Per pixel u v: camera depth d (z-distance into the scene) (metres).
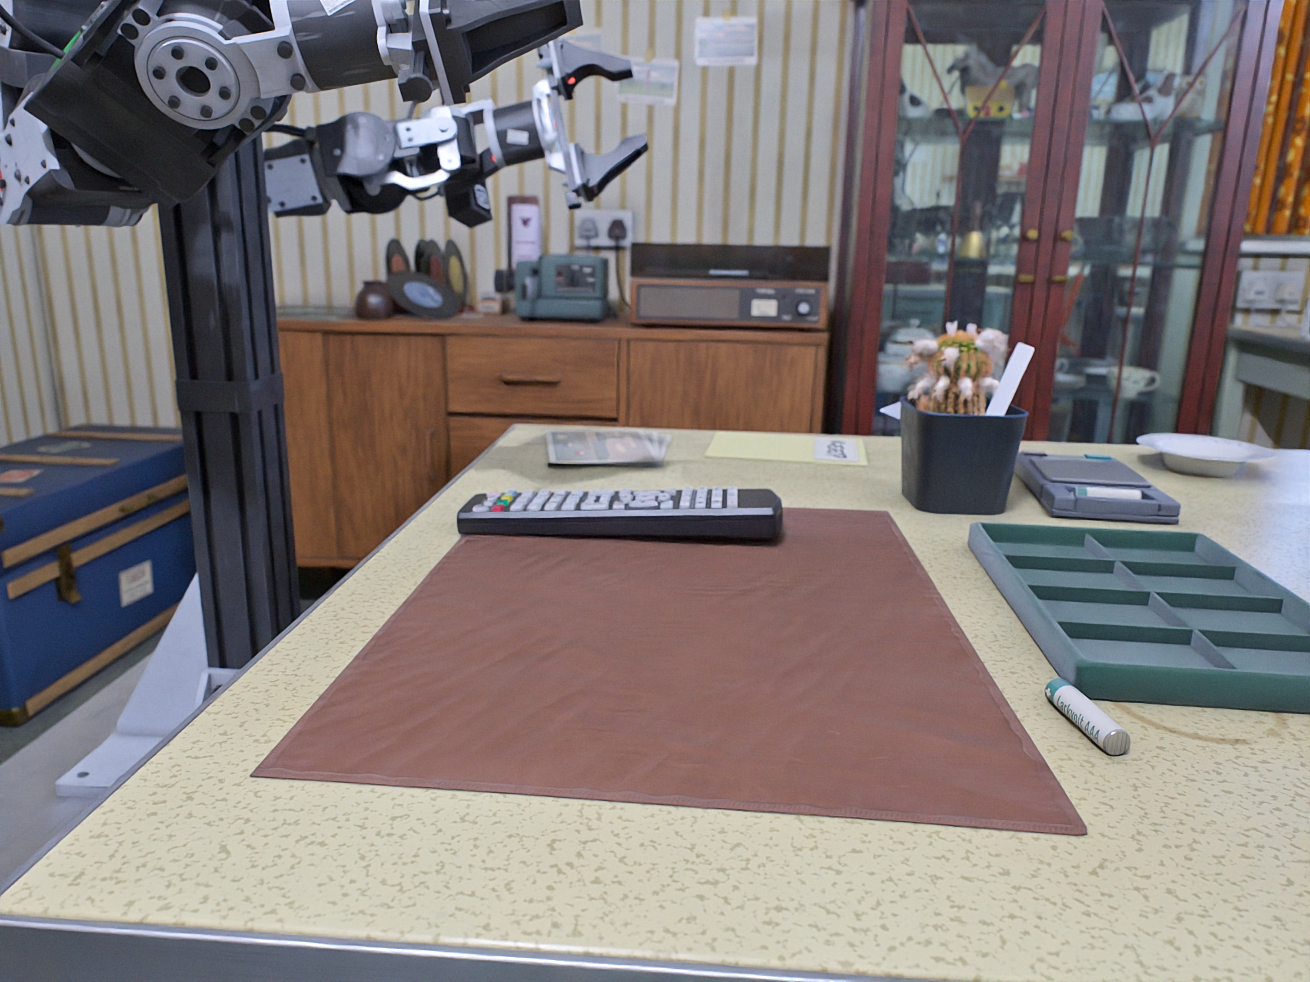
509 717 0.355
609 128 2.326
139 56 0.457
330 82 0.489
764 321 1.996
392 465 2.130
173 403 2.590
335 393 2.097
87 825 0.287
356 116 0.891
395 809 0.298
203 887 0.261
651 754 0.331
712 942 0.244
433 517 0.606
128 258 2.497
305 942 0.243
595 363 2.023
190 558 2.332
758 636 0.432
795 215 2.345
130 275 2.508
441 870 0.270
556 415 2.081
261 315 0.775
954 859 0.279
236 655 0.820
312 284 2.478
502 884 0.265
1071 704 0.358
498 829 0.289
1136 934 0.250
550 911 0.254
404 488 2.141
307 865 0.271
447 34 0.442
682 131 2.315
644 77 2.290
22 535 1.771
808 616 0.456
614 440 0.826
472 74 0.459
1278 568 0.541
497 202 2.390
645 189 2.356
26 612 1.789
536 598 0.472
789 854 0.280
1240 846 0.288
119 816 0.292
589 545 0.553
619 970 0.237
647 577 0.504
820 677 0.392
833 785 0.315
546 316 2.102
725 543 0.562
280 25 0.463
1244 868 0.278
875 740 0.344
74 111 0.511
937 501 0.632
